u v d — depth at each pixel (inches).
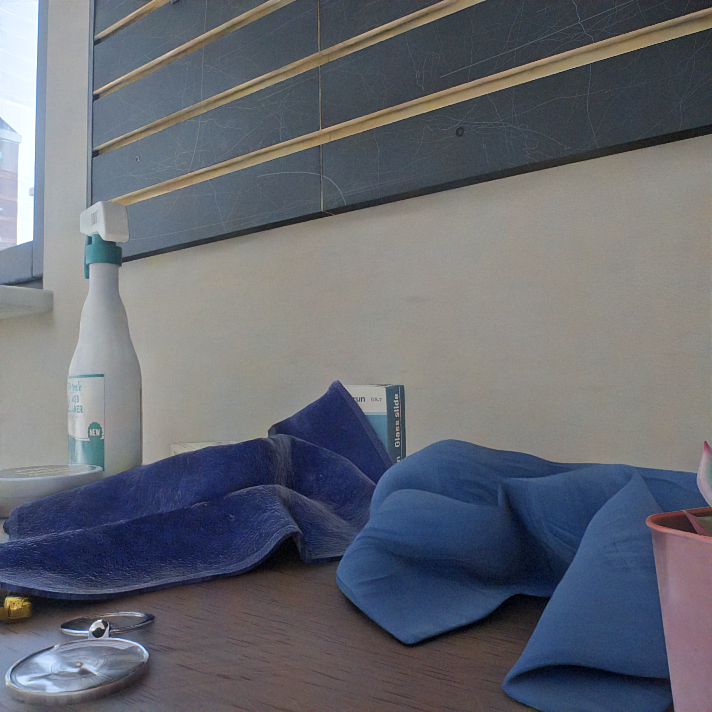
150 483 14.35
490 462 11.26
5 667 7.62
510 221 19.89
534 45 18.78
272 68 25.15
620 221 17.94
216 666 7.63
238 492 12.55
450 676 7.23
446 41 20.55
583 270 18.52
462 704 6.58
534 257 19.40
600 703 6.36
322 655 7.90
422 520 9.33
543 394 19.12
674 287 17.06
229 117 26.54
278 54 24.98
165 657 7.90
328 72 23.44
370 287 22.97
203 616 9.34
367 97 22.36
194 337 28.56
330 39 23.43
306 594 10.27
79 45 35.19
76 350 24.45
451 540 9.15
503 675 7.22
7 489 16.53
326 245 24.22
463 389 20.69
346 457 17.91
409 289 22.00
